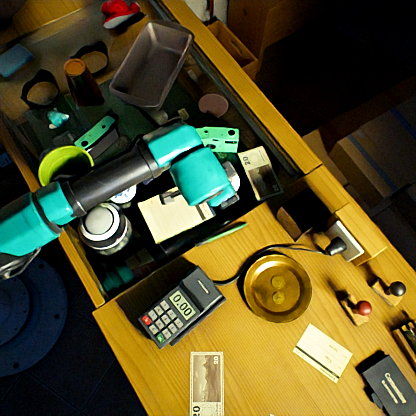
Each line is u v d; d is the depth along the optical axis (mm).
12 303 1587
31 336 1632
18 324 1558
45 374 1625
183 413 760
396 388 765
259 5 1802
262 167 948
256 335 812
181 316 778
